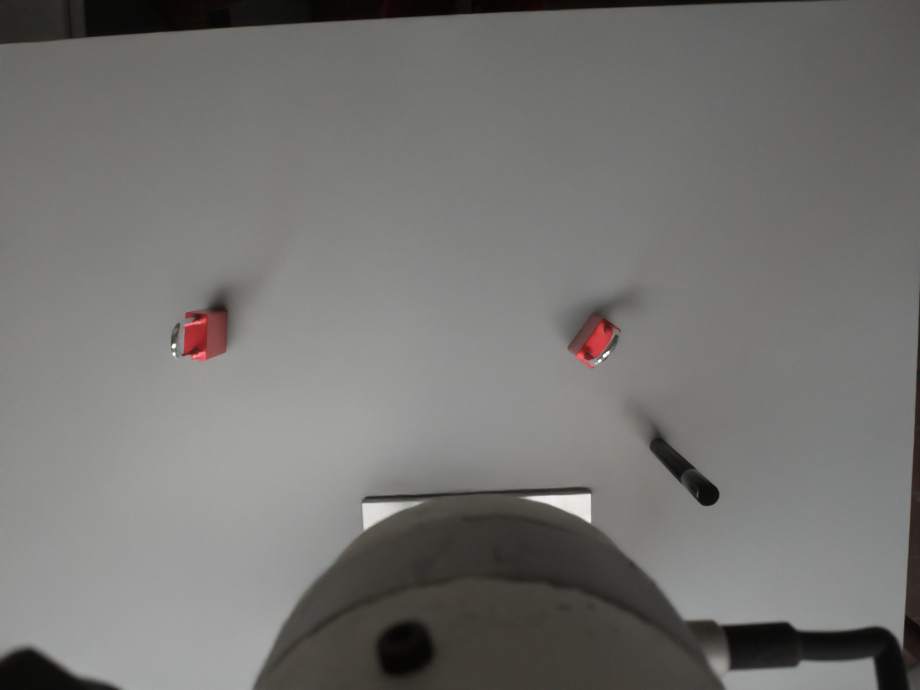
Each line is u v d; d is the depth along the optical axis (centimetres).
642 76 55.8
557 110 56.2
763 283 57.8
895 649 13.1
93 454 60.2
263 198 57.3
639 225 57.3
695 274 57.8
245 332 58.7
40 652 6.2
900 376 58.7
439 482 60.2
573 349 56.0
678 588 61.3
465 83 56.0
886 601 61.3
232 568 61.4
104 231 57.7
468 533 10.3
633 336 58.5
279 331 58.7
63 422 59.8
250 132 56.6
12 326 58.8
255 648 62.3
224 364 59.1
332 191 57.2
